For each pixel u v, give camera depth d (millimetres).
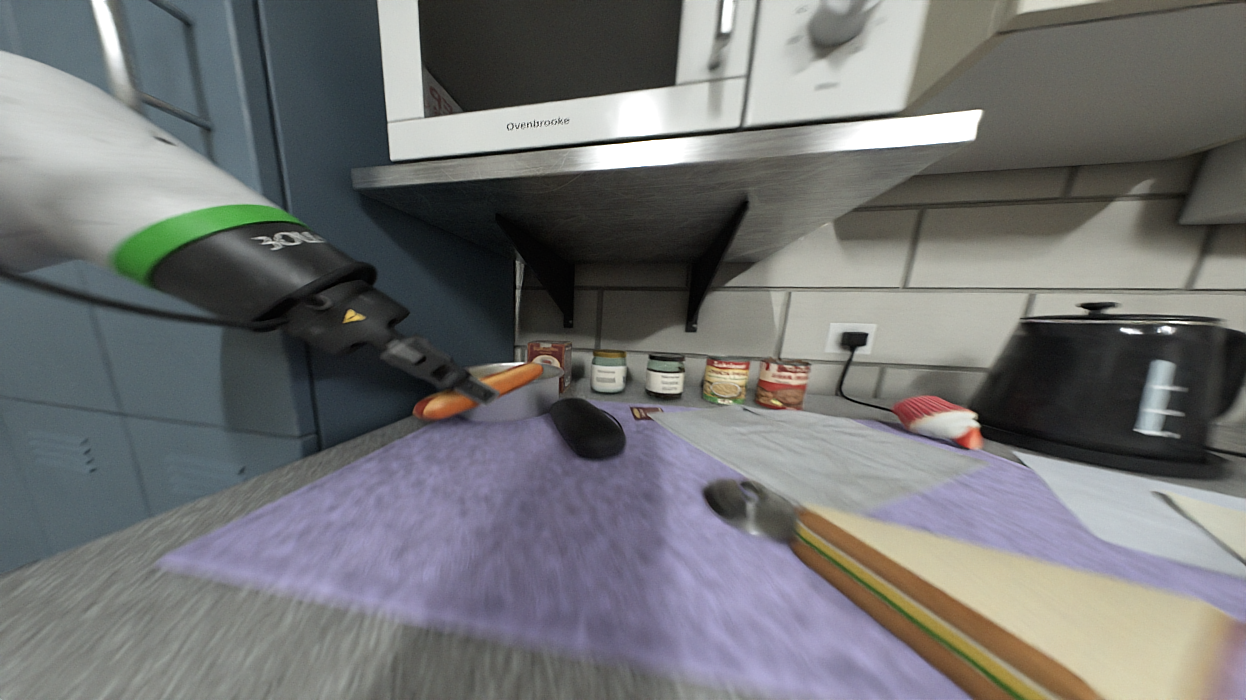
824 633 129
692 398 533
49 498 409
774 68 217
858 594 140
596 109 247
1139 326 298
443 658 118
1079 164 460
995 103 342
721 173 240
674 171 239
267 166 245
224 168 244
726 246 357
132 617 130
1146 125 371
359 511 199
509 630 126
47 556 443
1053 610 108
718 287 610
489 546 172
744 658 118
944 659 113
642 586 149
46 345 343
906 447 331
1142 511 224
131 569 154
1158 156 434
